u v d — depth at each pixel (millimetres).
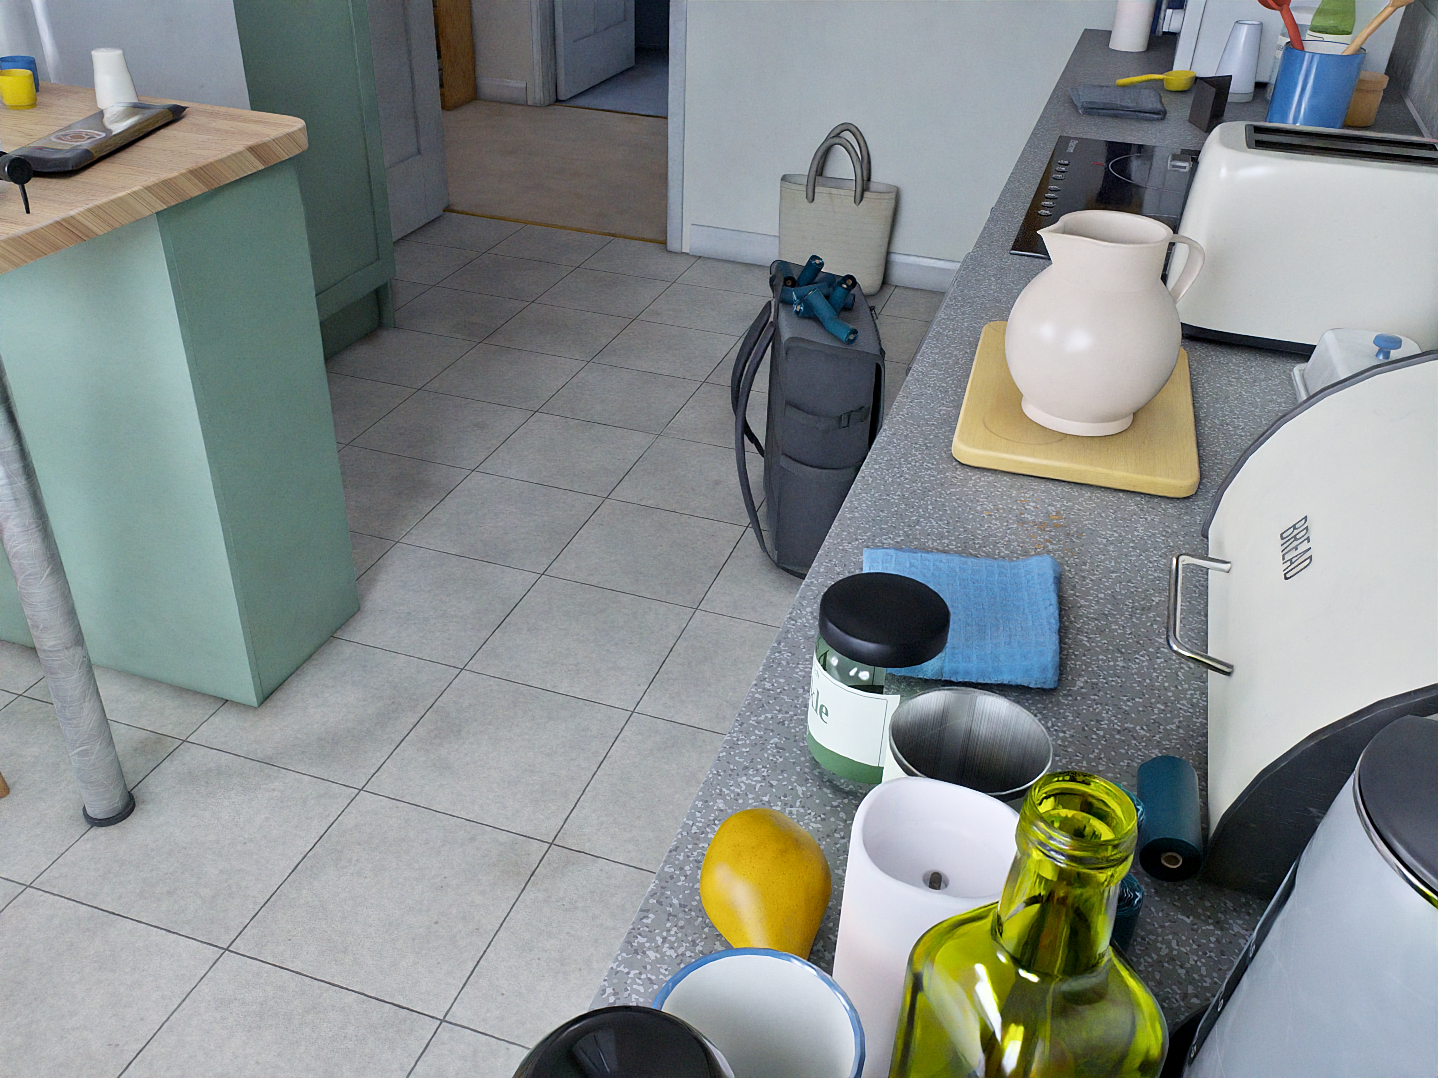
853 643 657
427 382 3261
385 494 2768
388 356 3390
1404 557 676
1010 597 855
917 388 1182
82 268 1782
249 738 2080
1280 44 2202
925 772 651
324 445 2176
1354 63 1858
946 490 1018
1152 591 903
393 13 3917
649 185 4813
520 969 1705
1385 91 2355
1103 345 1002
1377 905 403
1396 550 685
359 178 3239
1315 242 1216
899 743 625
